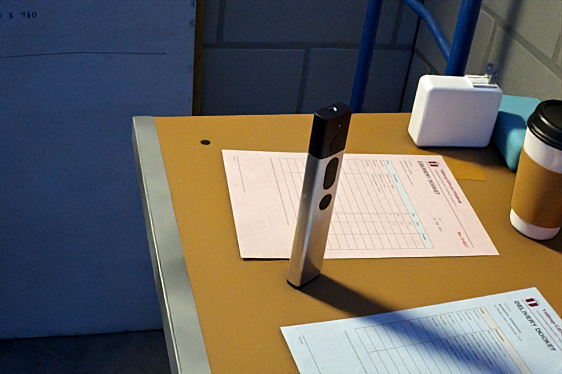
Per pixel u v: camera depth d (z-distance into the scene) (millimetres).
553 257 606
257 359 479
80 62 1425
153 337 1699
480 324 528
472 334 519
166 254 554
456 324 526
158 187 623
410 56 1727
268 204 619
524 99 772
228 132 710
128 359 1634
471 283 567
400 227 616
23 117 1438
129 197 1563
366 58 1298
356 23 1647
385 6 1640
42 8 1365
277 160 678
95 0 1386
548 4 1207
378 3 1243
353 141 723
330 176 496
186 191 624
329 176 495
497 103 713
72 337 1665
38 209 1521
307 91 1713
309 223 507
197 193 623
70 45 1407
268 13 1584
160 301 541
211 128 713
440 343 509
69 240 1566
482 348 508
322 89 1720
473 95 703
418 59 1695
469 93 701
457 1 1504
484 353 504
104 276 1621
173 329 492
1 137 1441
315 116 469
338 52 1676
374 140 730
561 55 1180
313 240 520
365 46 1286
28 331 1626
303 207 504
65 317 1636
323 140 472
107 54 1433
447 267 580
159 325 1706
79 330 1658
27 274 1572
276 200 626
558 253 611
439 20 1584
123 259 1616
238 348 485
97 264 1605
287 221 604
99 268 1610
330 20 1628
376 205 638
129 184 1551
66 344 1645
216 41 1593
